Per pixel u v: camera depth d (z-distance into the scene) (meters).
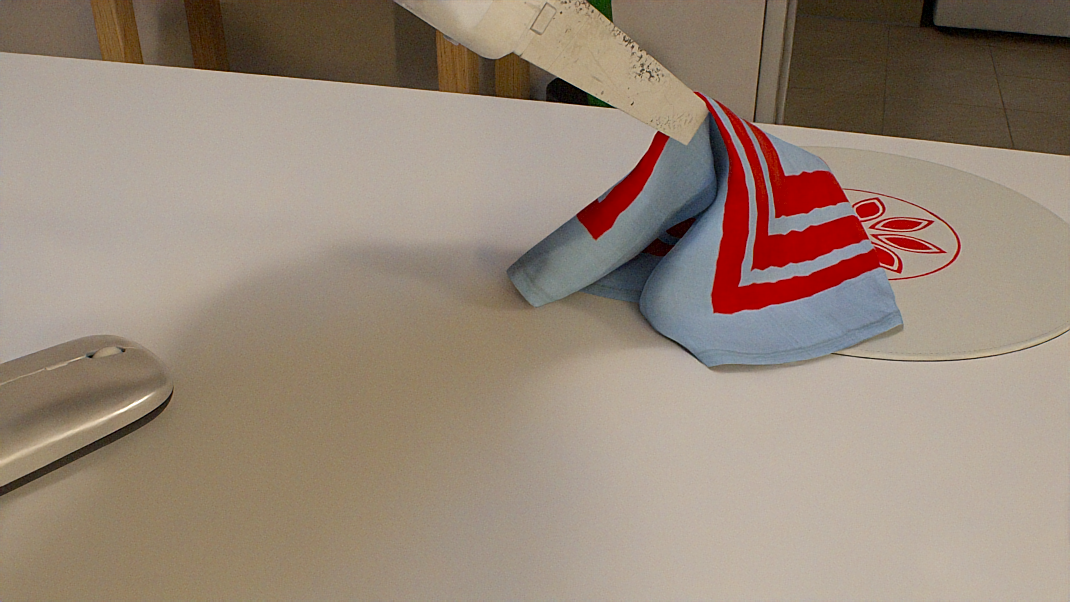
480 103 0.678
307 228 0.515
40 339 0.425
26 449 0.335
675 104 0.410
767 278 0.443
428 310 0.444
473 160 0.592
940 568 0.309
